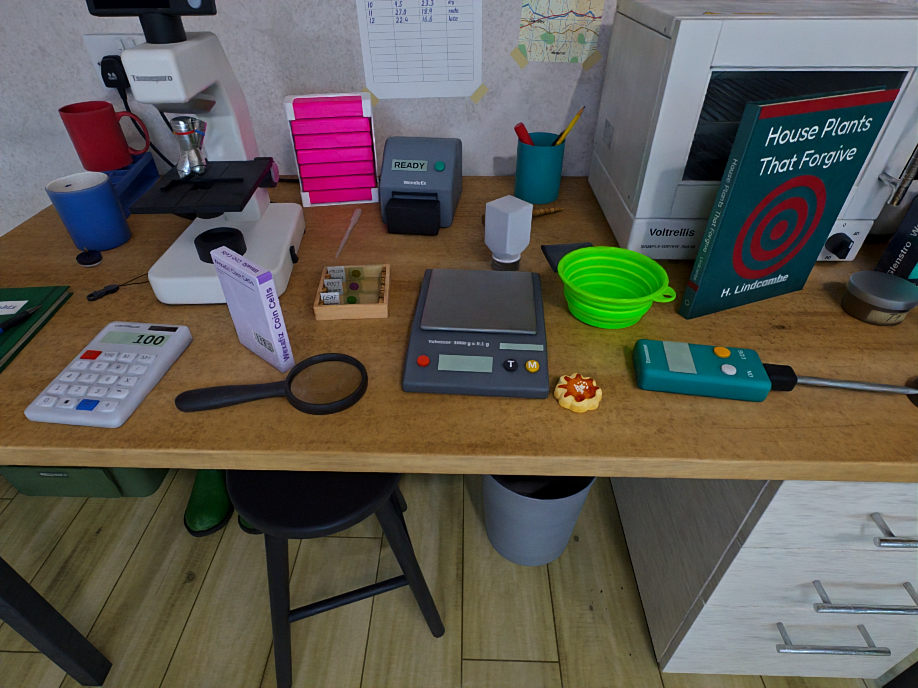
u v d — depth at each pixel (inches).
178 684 38.84
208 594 44.15
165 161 38.72
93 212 29.22
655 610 39.27
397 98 37.47
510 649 40.59
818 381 20.45
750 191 21.24
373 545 47.60
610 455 18.43
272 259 26.19
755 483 26.06
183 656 40.35
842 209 26.64
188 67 21.26
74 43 35.86
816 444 18.77
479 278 25.29
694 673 39.19
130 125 39.20
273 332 20.64
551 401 20.58
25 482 49.07
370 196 35.88
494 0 33.61
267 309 19.96
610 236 31.80
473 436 19.17
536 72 36.16
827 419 19.73
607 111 32.79
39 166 41.40
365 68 36.29
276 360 21.69
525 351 21.40
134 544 47.83
